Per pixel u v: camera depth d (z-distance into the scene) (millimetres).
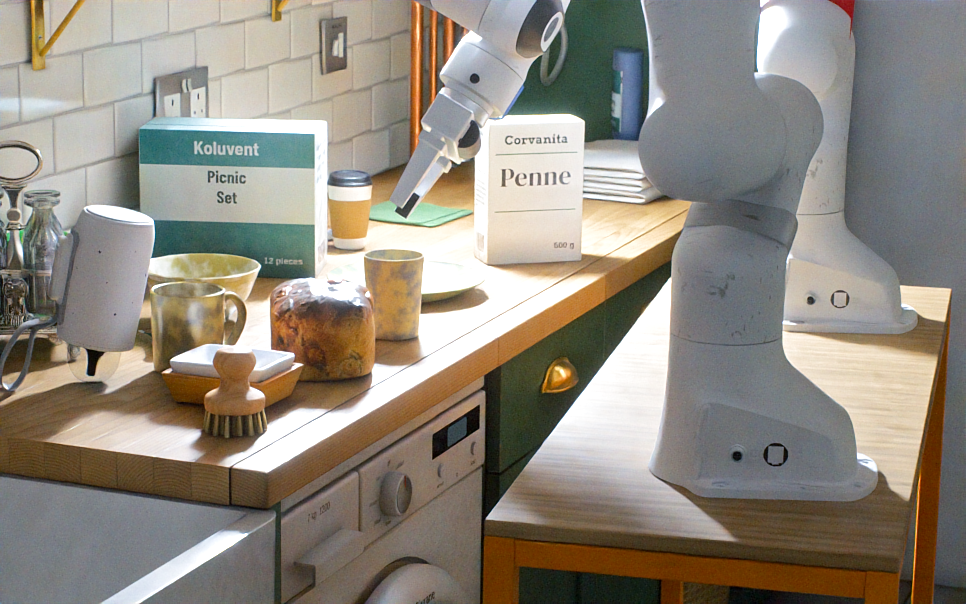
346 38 3769
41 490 2377
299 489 2444
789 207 2233
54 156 3010
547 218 3261
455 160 2761
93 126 3088
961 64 4451
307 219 3126
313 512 2477
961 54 4447
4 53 2876
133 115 3183
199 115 3332
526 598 3121
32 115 2948
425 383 2638
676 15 2168
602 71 4165
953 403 4593
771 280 2215
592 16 4151
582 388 3224
